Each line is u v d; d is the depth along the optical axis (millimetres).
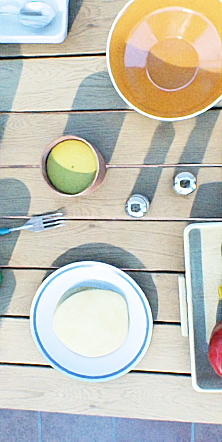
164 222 620
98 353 637
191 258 612
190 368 641
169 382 648
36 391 679
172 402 651
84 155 572
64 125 624
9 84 628
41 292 640
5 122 635
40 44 615
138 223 626
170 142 606
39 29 609
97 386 664
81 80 613
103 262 640
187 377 643
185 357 640
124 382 657
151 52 590
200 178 606
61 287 641
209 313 620
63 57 613
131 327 635
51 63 616
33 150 634
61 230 643
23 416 1504
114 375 639
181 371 643
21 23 601
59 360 651
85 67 610
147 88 589
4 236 656
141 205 536
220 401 640
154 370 649
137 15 555
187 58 584
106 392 663
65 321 629
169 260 626
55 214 635
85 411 672
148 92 587
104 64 606
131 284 620
